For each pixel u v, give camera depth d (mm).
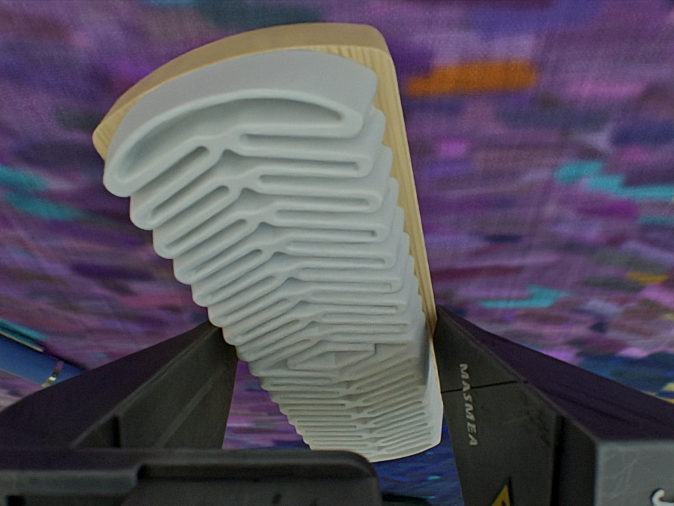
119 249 122
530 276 137
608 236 126
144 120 68
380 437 152
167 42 85
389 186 90
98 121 96
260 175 77
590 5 83
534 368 82
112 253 123
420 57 89
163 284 133
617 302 148
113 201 111
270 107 72
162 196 76
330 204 80
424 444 156
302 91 65
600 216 121
